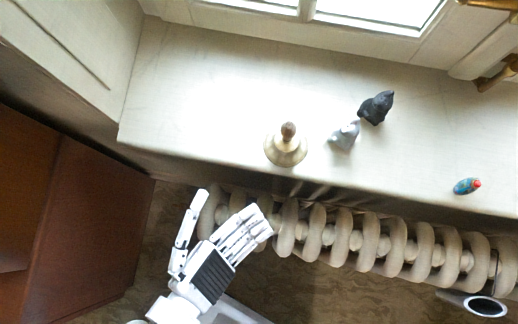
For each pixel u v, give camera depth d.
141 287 1.766
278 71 0.917
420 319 1.739
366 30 0.798
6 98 0.848
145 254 1.783
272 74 0.916
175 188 1.818
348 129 0.792
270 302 1.753
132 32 0.883
